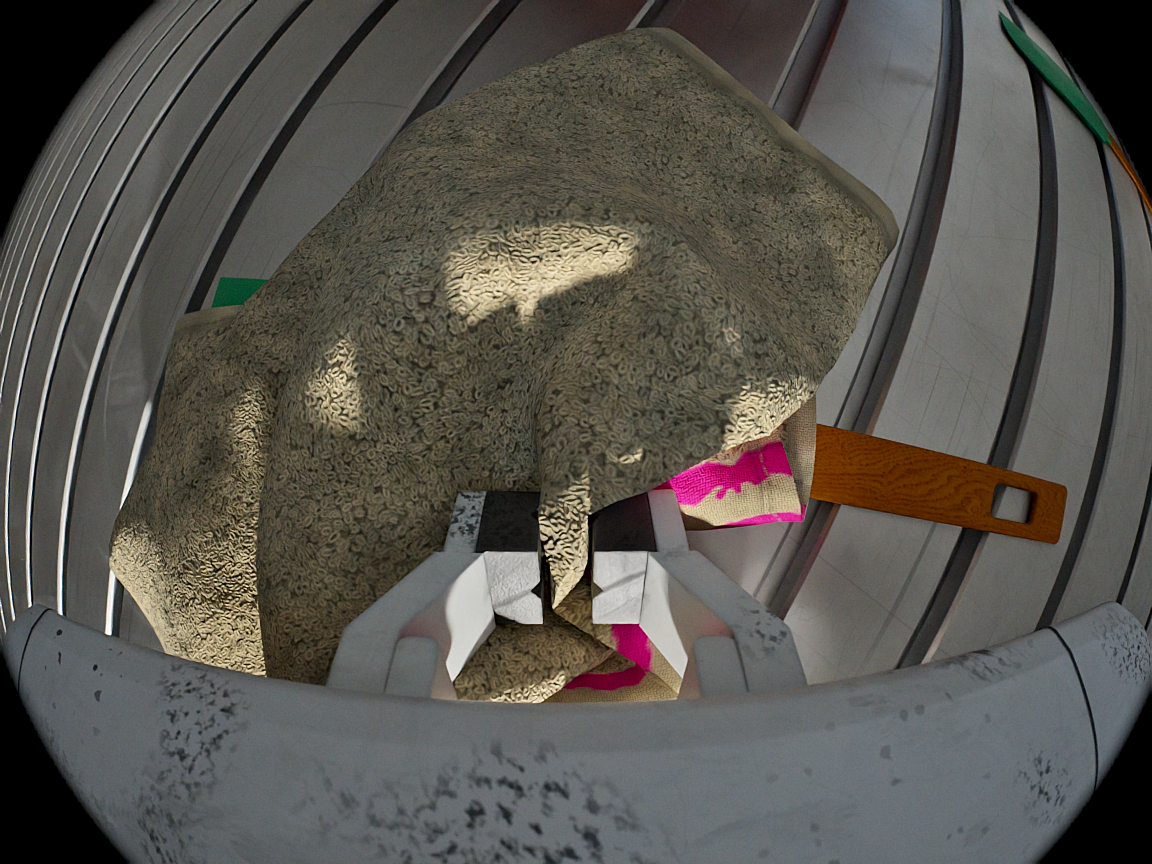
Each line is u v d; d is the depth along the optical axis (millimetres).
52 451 154
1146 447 116
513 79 119
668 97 122
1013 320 124
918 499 123
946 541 126
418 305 84
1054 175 123
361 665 61
